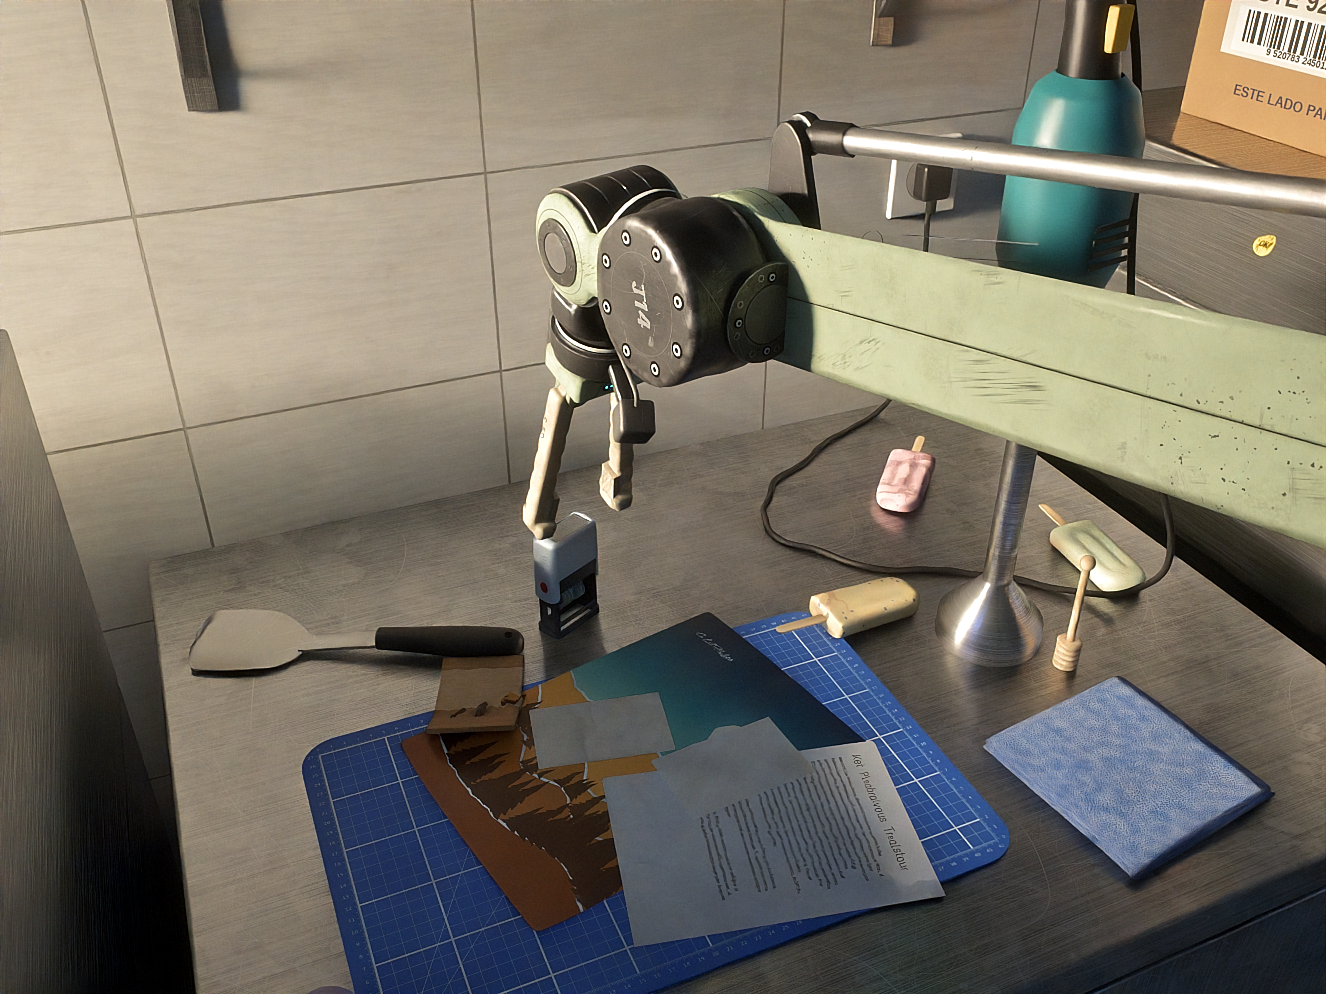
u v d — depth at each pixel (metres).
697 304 0.625
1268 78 1.098
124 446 1.072
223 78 0.956
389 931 0.765
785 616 1.044
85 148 0.941
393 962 0.745
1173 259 1.123
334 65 0.985
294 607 1.057
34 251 0.963
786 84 1.159
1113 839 0.820
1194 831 0.826
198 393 1.076
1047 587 1.079
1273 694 0.963
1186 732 0.910
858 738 0.915
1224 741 0.917
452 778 0.878
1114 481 1.262
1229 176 0.488
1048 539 1.152
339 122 1.009
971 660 0.993
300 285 1.065
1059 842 0.832
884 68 1.194
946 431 1.333
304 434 1.137
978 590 0.994
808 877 0.802
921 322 0.577
